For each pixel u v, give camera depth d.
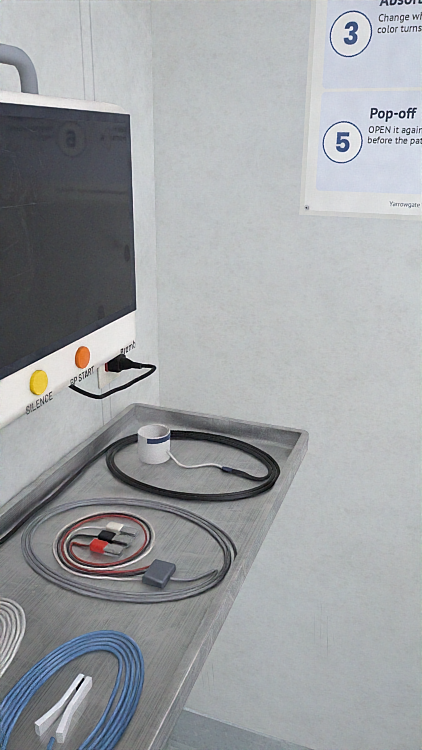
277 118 1.011
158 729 0.496
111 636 0.625
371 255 1.029
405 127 0.949
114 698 0.560
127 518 0.826
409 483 1.135
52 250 0.535
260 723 1.458
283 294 1.103
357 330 1.077
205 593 0.691
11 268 0.487
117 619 0.652
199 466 0.957
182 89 1.049
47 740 0.520
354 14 0.924
